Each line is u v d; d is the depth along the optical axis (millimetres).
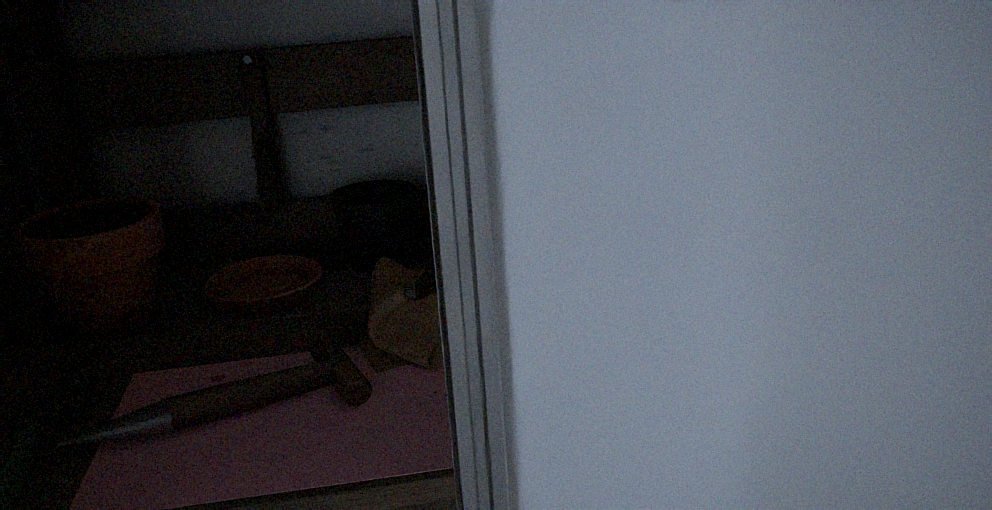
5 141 1058
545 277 510
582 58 466
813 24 480
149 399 817
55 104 997
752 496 595
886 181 523
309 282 997
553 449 555
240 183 1152
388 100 1114
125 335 953
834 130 505
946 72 503
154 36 1070
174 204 1150
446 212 454
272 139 1087
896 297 555
